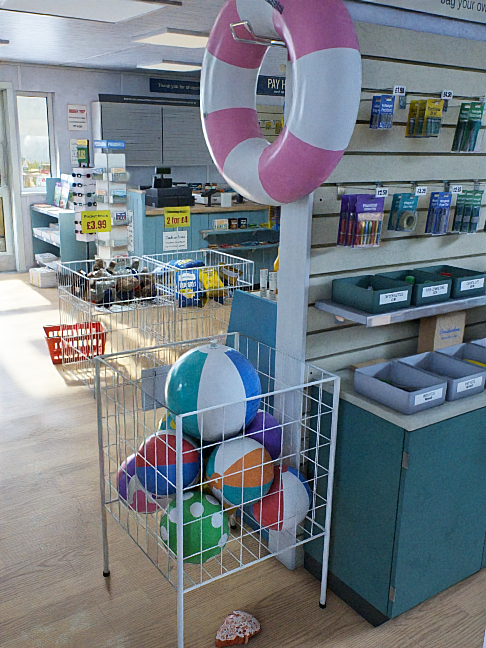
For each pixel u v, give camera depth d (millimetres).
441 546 2175
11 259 7706
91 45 5661
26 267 7686
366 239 2076
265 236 6869
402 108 2215
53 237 7002
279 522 2052
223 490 1975
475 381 2122
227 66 2057
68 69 7414
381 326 2426
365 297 2054
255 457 1988
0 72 7020
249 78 2101
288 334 2266
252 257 6839
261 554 2557
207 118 2138
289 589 2362
